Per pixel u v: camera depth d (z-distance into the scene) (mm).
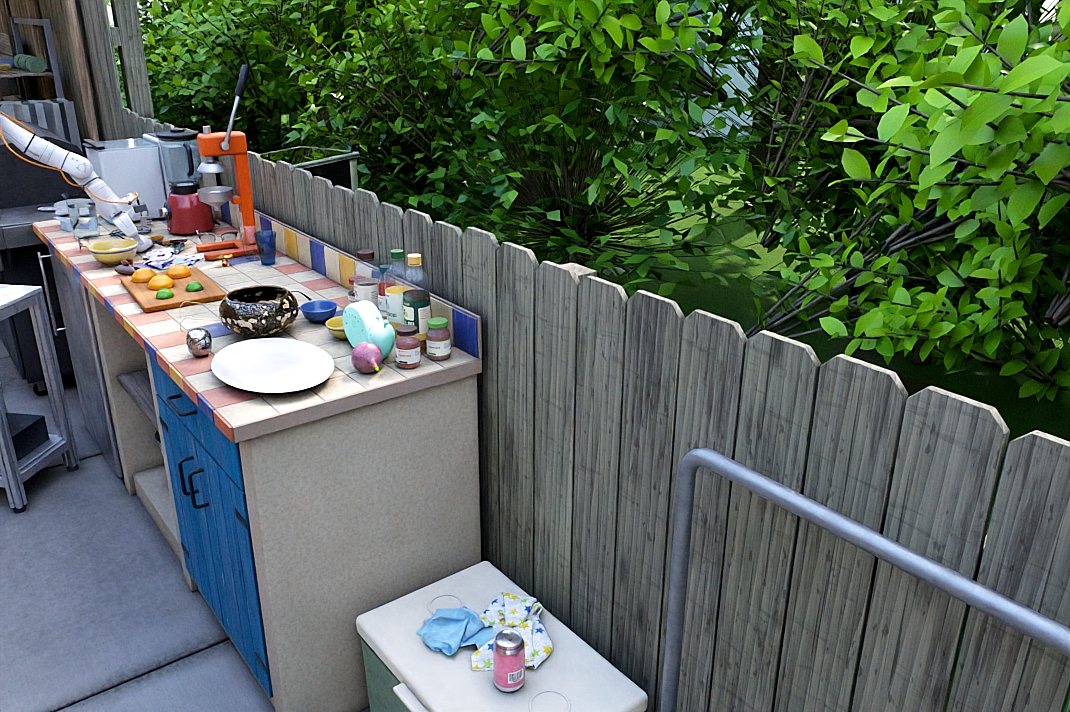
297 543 1969
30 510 3126
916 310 3201
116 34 4356
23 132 2747
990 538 1190
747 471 1407
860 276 3505
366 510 2061
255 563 2000
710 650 1711
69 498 3202
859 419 1316
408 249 2336
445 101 6545
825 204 4935
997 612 1101
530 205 4940
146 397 2880
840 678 1460
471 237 2071
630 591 1879
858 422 1318
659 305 1609
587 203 4554
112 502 3178
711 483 1604
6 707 2251
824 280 3439
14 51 6087
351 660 2170
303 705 2118
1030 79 1856
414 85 5843
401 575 2188
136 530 3009
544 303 1896
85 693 2298
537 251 5658
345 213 2599
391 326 2067
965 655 1261
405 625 2010
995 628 1213
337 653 2135
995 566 1193
